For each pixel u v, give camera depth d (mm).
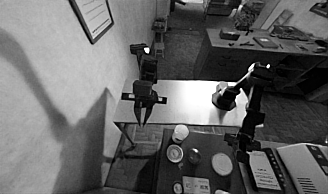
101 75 973
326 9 1982
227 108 873
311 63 1646
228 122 808
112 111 1258
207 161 629
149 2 2429
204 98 940
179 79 2391
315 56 1461
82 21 681
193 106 886
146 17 2314
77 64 705
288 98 2144
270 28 3094
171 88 1001
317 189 576
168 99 923
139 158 1437
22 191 488
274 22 2912
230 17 5067
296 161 676
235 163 627
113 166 1375
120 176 1314
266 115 1893
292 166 693
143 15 2075
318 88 1981
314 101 2092
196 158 575
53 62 557
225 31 1606
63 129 657
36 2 462
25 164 488
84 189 915
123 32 1312
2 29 378
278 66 1722
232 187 560
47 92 545
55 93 585
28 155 495
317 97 1998
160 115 827
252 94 504
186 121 803
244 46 1524
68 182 739
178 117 821
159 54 2982
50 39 531
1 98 394
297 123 1815
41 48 499
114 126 1356
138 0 1708
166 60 2816
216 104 894
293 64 1767
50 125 578
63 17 582
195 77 2250
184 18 4810
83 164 867
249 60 1651
